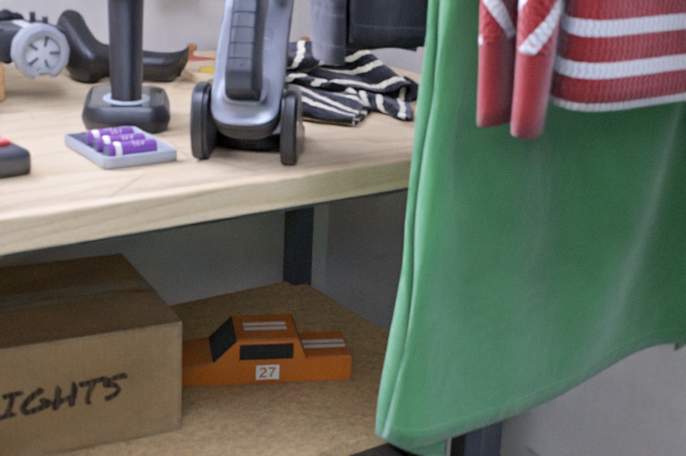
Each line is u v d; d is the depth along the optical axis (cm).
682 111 102.0
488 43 71.7
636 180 96.2
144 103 114.2
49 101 125.7
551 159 90.6
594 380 140.9
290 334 143.2
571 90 72.7
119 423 126.6
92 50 133.7
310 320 163.2
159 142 106.9
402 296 85.7
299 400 139.3
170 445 127.3
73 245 101.2
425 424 86.8
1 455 120.9
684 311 109.7
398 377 85.0
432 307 83.7
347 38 88.7
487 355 89.7
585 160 93.3
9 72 139.9
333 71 130.9
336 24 84.6
